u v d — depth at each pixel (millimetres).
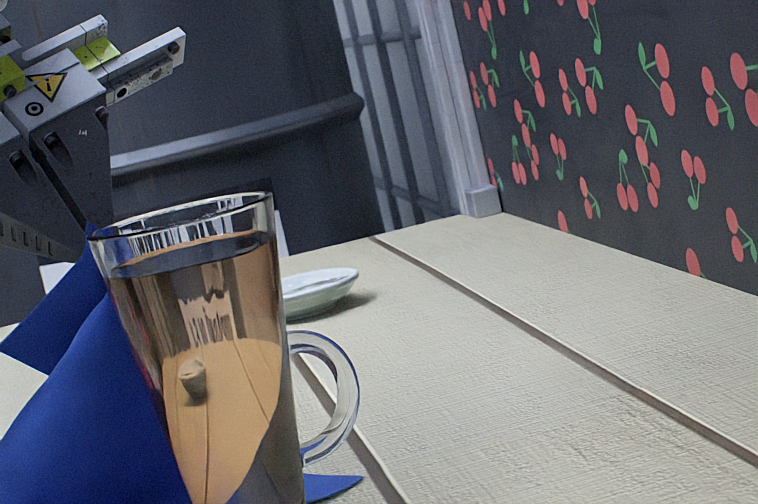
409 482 680
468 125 1467
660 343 826
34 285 1744
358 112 1910
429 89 2102
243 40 1734
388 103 2464
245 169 1736
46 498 620
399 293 1152
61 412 622
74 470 624
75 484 628
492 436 723
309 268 1375
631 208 1074
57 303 646
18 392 1091
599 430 693
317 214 1800
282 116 1764
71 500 631
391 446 745
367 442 761
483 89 1412
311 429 811
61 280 639
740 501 560
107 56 692
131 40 1677
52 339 660
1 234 645
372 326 1050
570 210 1228
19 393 1086
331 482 701
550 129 1227
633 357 809
